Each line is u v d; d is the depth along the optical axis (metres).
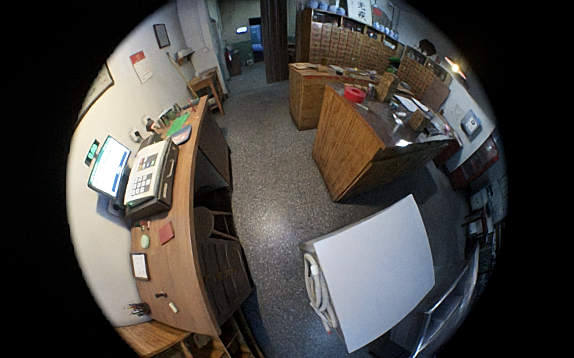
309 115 1.649
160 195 0.424
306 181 1.547
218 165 1.125
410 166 1.134
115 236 0.275
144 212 0.416
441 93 0.844
